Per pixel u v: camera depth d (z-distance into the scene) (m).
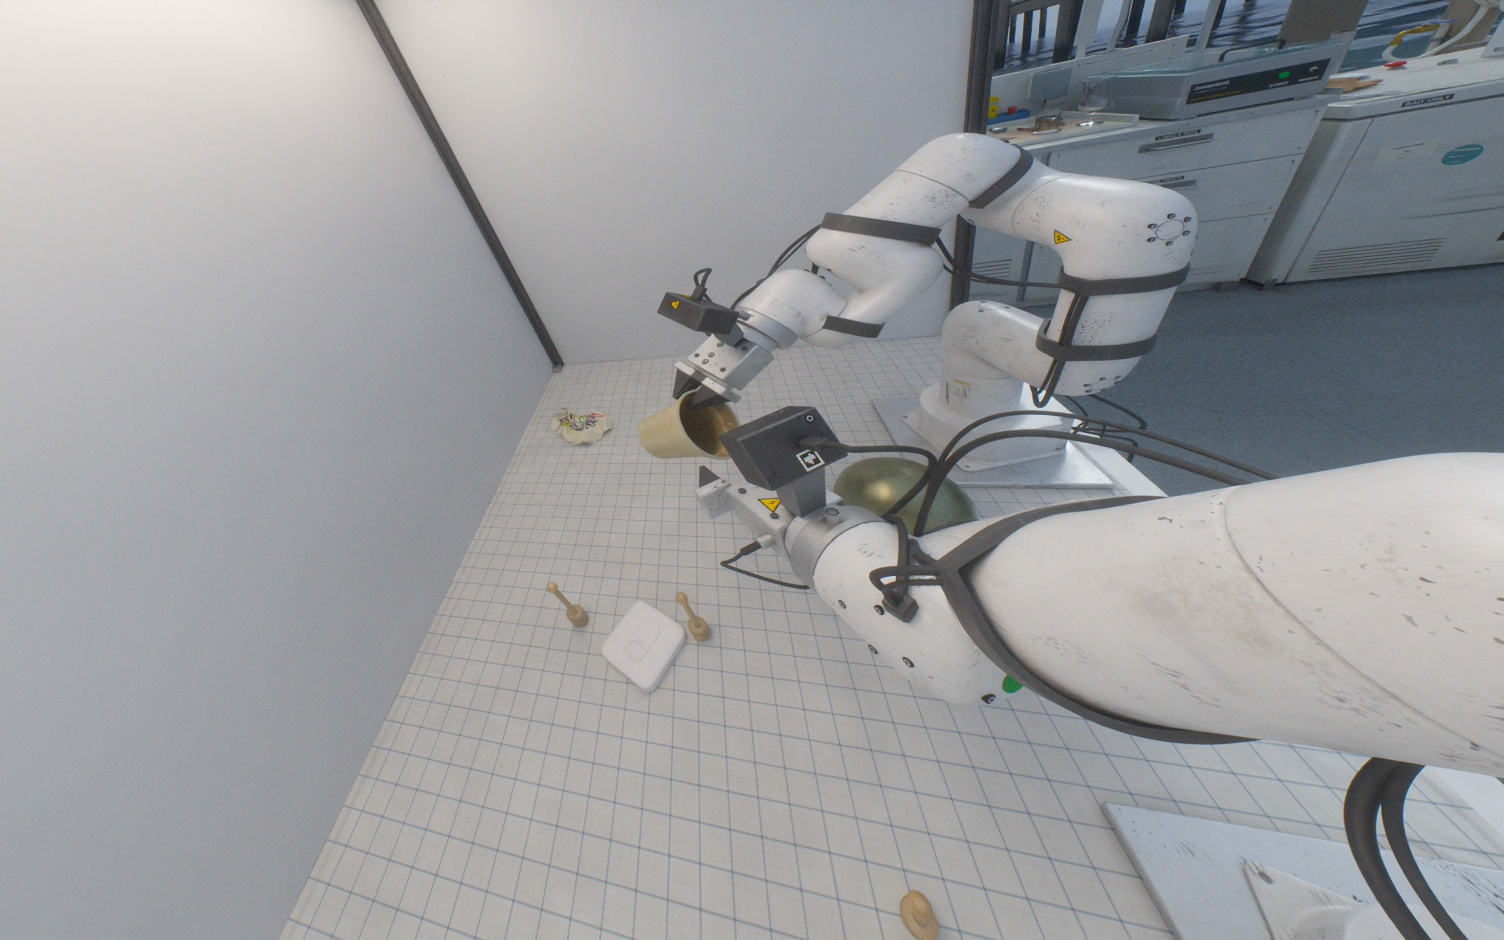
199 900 0.336
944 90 0.657
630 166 0.809
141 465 0.356
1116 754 0.361
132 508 0.346
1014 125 1.887
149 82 0.418
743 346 0.495
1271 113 1.421
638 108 0.749
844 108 0.694
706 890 0.347
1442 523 0.103
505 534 0.700
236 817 0.366
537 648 0.536
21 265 0.319
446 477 0.680
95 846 0.295
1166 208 0.343
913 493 0.321
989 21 0.592
